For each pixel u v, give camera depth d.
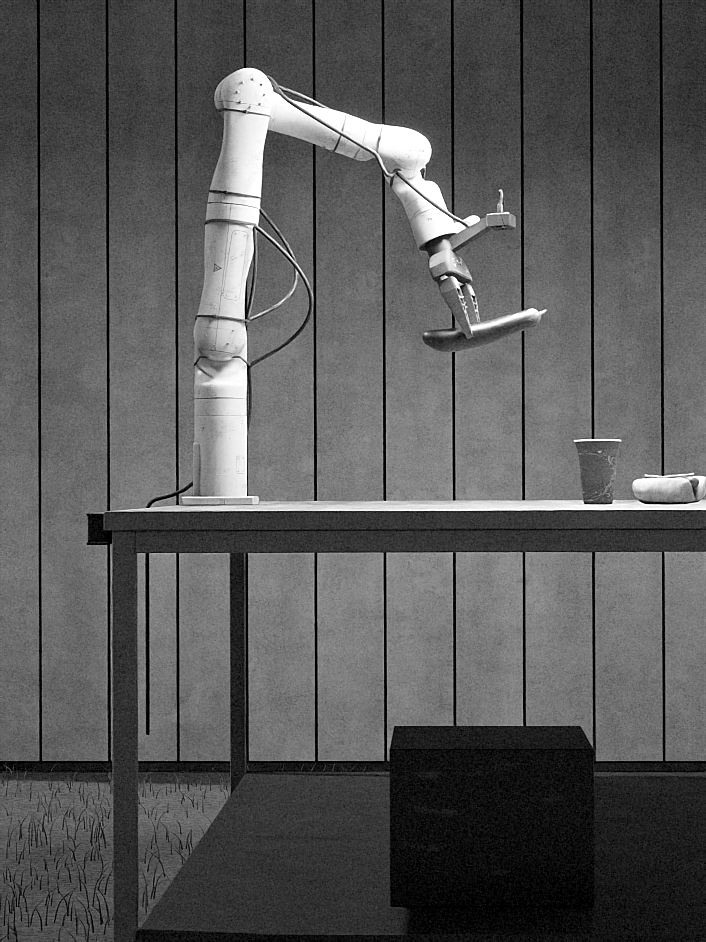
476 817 3.558
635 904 3.576
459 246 4.342
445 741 3.664
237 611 5.212
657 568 7.144
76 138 7.206
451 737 3.722
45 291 7.207
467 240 4.333
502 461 7.160
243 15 7.199
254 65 7.190
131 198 7.200
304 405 7.180
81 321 7.203
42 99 7.210
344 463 7.175
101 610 7.197
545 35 7.163
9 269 7.211
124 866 3.364
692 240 7.145
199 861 3.998
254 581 7.182
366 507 3.799
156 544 3.364
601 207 7.155
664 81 7.150
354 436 7.175
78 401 7.202
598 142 7.156
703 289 7.144
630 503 4.341
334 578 7.174
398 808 3.563
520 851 3.556
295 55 7.186
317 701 7.186
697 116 7.147
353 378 7.176
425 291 7.170
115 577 3.366
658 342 7.147
